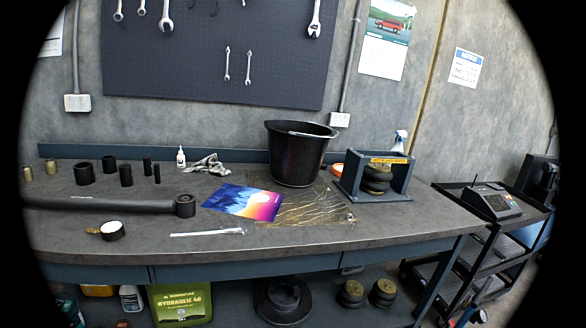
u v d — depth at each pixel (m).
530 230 1.627
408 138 1.572
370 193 1.119
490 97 1.641
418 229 0.893
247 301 1.275
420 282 1.573
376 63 1.314
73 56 0.915
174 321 1.035
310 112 1.328
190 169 1.121
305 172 1.051
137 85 1.041
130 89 1.039
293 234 0.779
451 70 1.458
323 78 1.255
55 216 0.665
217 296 1.276
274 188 1.067
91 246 0.591
